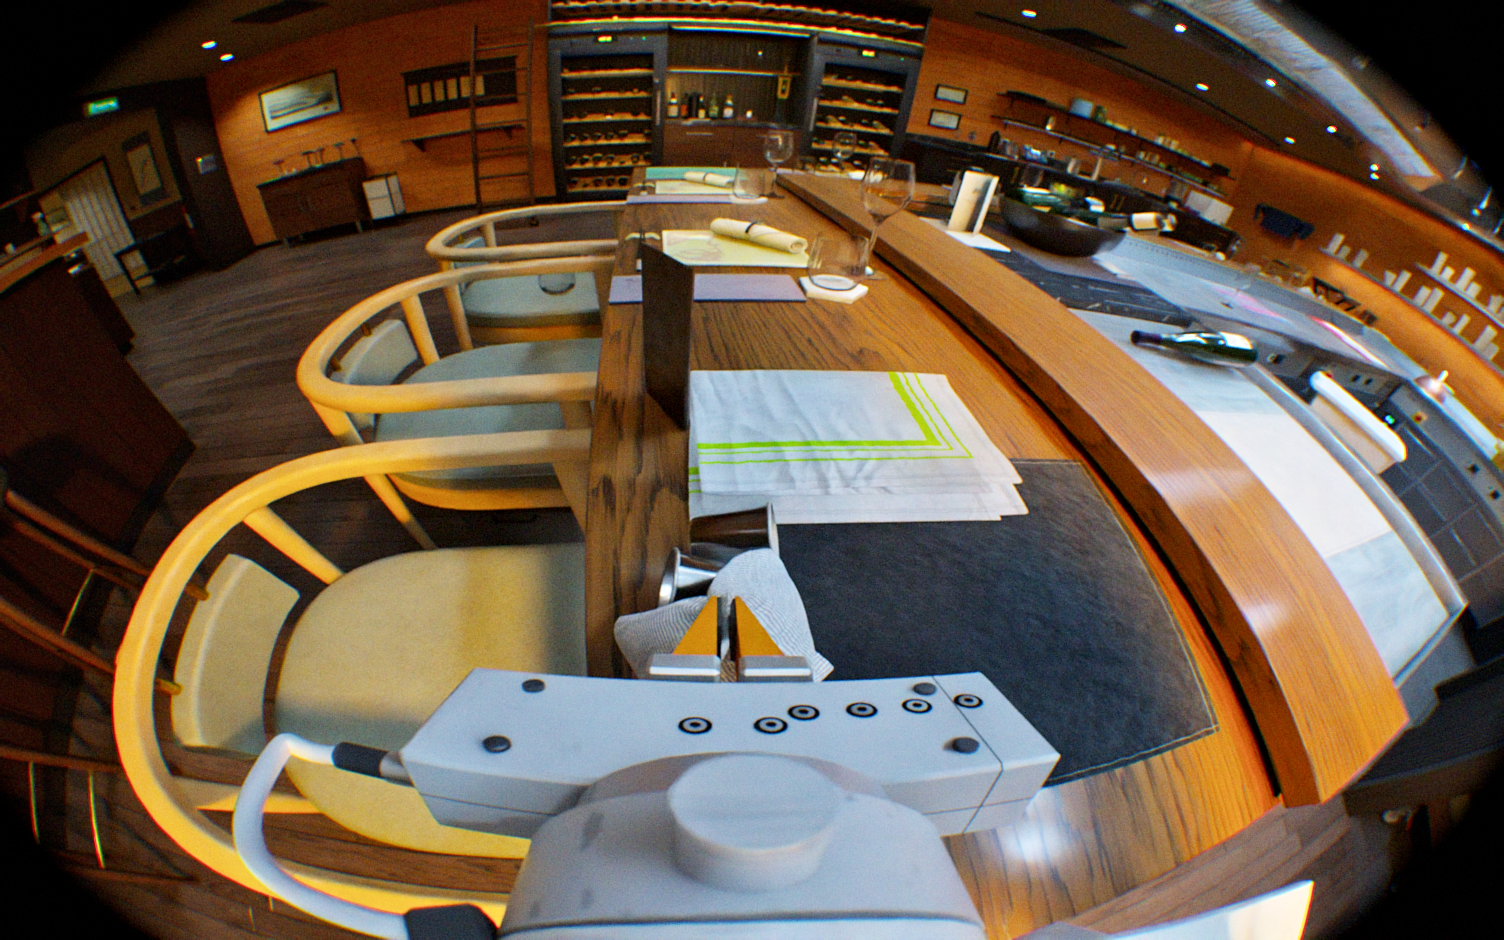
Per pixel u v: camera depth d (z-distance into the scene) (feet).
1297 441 1.990
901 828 0.196
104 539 2.800
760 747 0.324
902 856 0.171
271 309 7.202
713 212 3.179
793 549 1.088
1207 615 0.942
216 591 1.319
